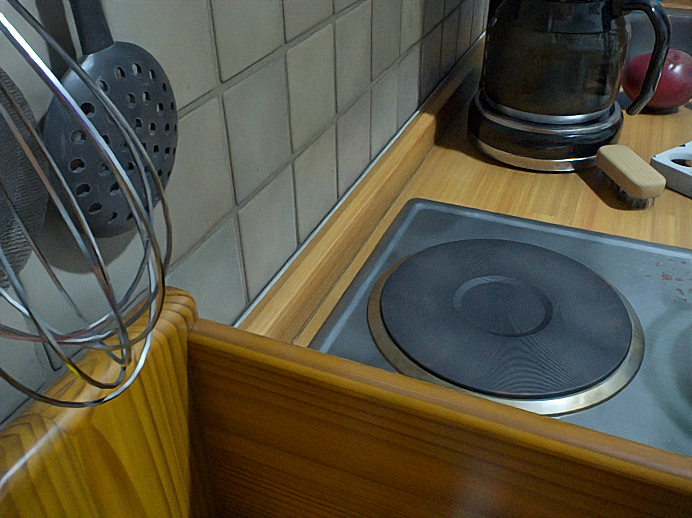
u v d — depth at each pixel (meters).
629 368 0.432
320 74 0.464
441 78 0.787
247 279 0.427
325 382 0.270
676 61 0.768
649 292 0.505
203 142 0.345
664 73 0.768
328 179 0.520
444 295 0.490
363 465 0.290
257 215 0.420
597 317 0.467
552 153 0.661
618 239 0.562
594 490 0.242
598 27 0.610
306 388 0.276
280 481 0.324
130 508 0.279
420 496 0.285
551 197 0.636
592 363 0.429
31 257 0.254
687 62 0.769
